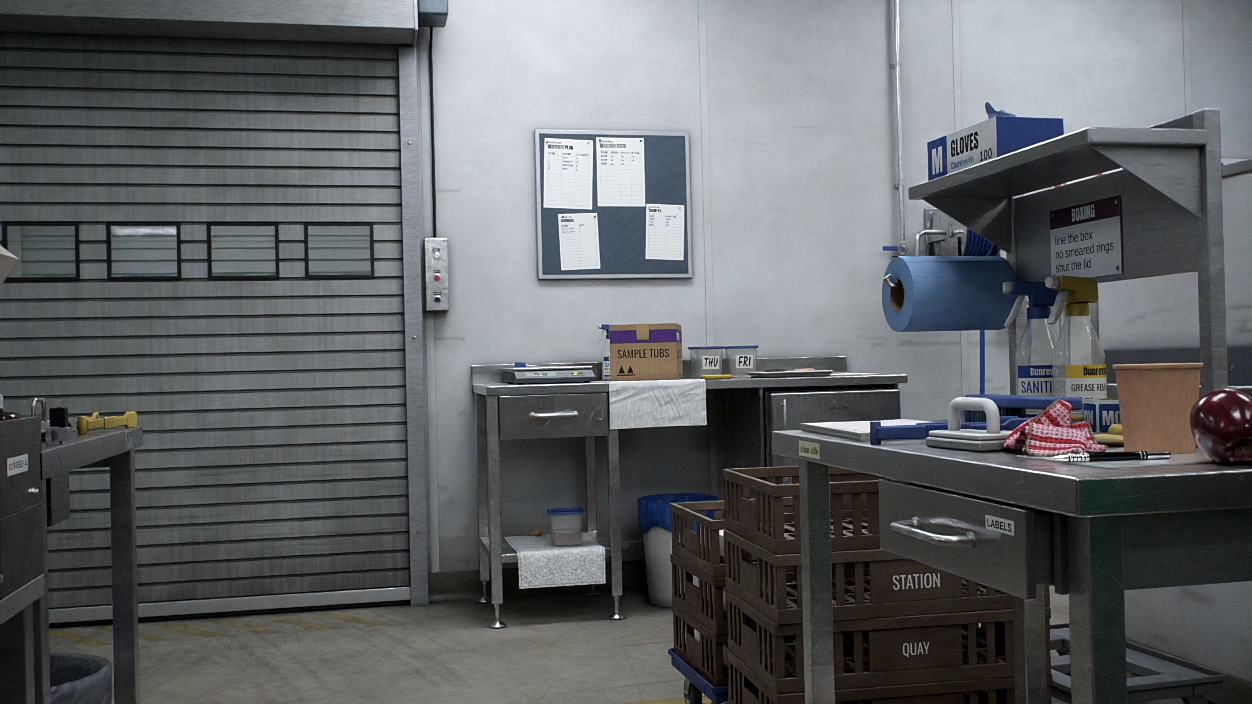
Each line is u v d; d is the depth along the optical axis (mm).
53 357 4622
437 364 4983
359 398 4858
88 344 4641
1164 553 1286
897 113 5400
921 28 5473
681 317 5211
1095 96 5660
